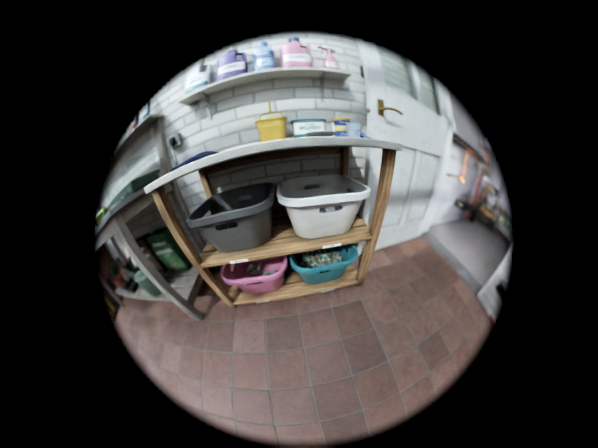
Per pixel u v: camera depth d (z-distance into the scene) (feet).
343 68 1.316
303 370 1.647
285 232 2.300
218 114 1.614
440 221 4.439
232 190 2.403
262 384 1.440
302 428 0.791
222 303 2.710
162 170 1.756
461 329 1.372
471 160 2.639
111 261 2.280
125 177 1.430
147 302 2.427
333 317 2.375
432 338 1.561
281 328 2.272
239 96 1.498
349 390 1.287
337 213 1.801
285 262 2.457
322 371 1.610
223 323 2.323
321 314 2.449
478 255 2.694
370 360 1.628
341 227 2.015
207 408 0.815
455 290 2.148
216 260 1.856
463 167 2.877
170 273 2.628
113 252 2.319
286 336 2.144
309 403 1.181
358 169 2.733
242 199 2.732
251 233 1.789
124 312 1.784
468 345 0.983
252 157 2.197
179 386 0.974
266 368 1.675
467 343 1.036
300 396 1.287
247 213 1.487
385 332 1.962
